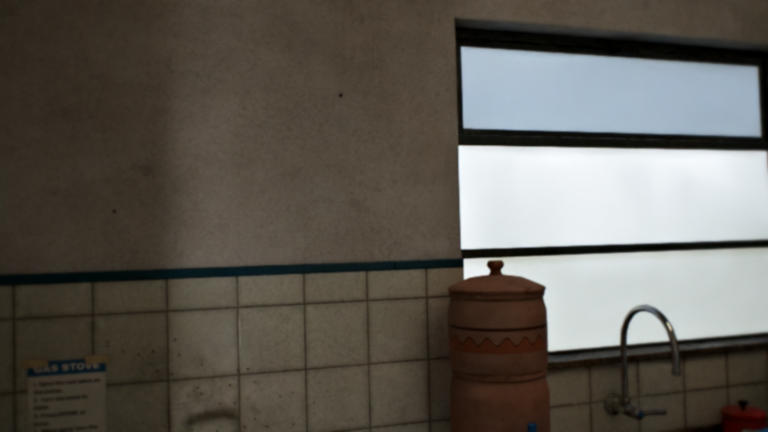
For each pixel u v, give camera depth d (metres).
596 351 1.752
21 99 1.320
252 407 1.421
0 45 1.312
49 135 1.332
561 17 1.691
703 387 1.767
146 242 1.379
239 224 1.436
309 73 1.494
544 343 1.381
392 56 1.553
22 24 1.325
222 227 1.425
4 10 1.316
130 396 1.351
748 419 1.644
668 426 1.730
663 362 1.733
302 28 1.493
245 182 1.443
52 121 1.335
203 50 1.427
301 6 1.494
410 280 1.537
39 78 1.331
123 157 1.372
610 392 1.682
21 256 1.309
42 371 1.303
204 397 1.393
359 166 1.519
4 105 1.310
